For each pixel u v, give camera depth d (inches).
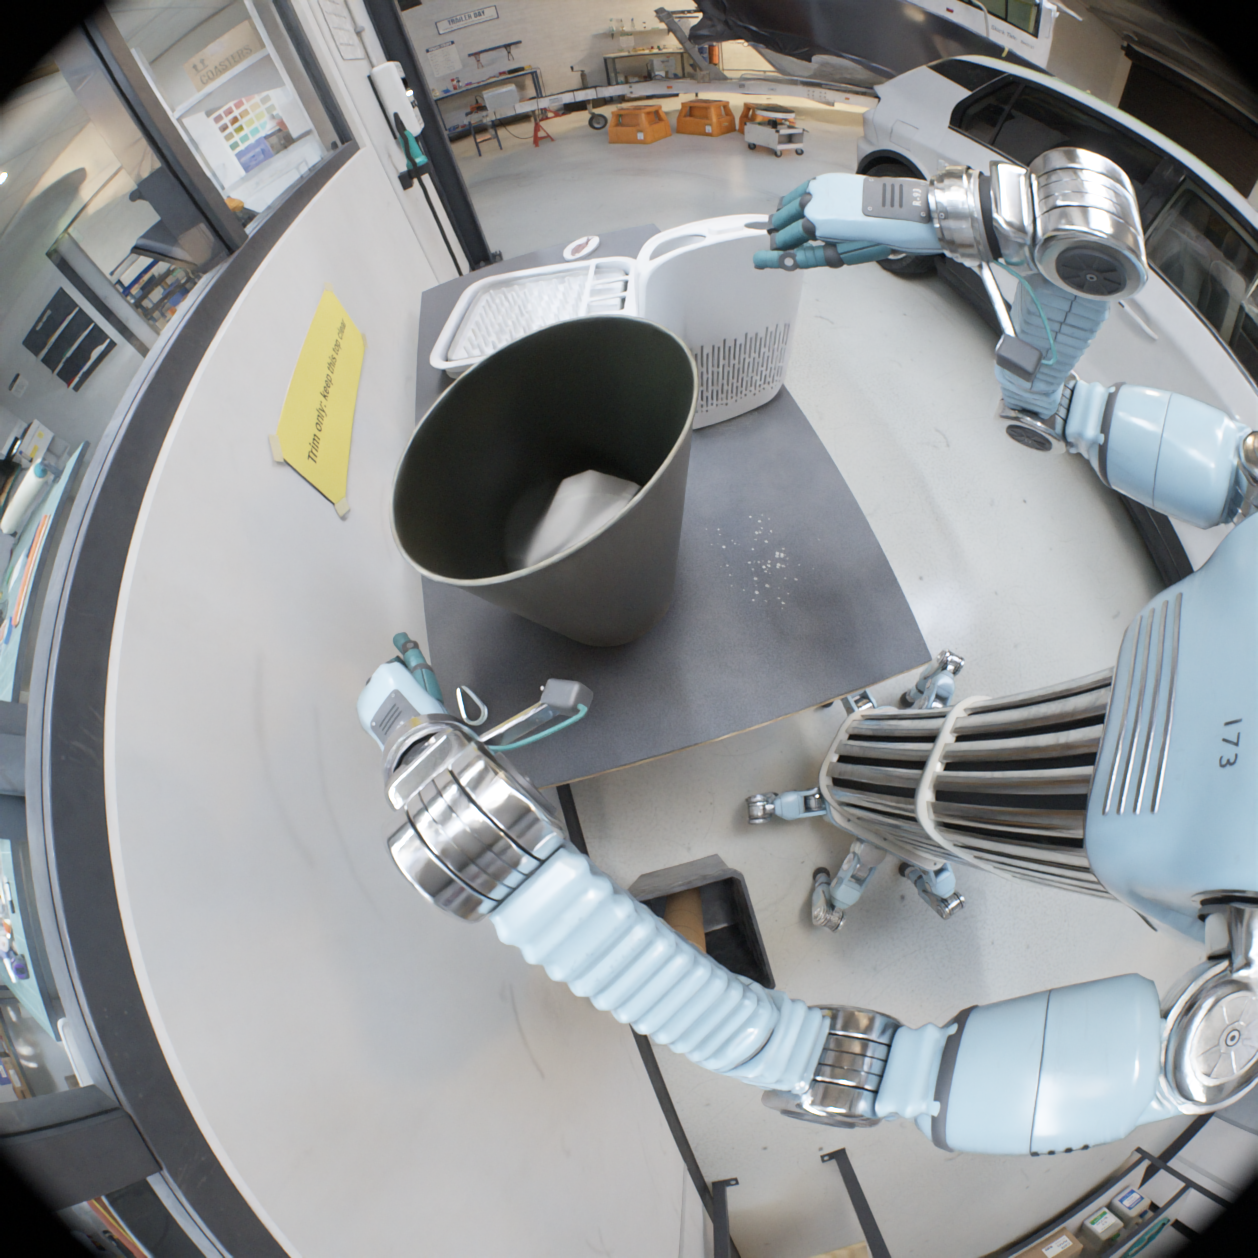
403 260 36.68
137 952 4.75
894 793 27.17
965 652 48.23
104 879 5.02
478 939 20.31
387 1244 3.84
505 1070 15.97
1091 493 52.41
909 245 6.97
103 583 7.24
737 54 131.60
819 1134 31.31
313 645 16.28
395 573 25.41
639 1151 22.73
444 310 33.25
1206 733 5.59
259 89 20.09
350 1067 8.66
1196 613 7.09
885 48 64.33
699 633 21.67
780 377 23.76
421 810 7.03
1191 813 5.25
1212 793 4.74
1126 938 31.50
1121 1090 2.43
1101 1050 3.56
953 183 5.01
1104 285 4.34
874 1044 8.15
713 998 7.85
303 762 13.71
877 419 59.76
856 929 40.49
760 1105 34.21
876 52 68.09
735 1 59.94
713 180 93.98
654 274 15.19
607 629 18.18
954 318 66.85
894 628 20.66
